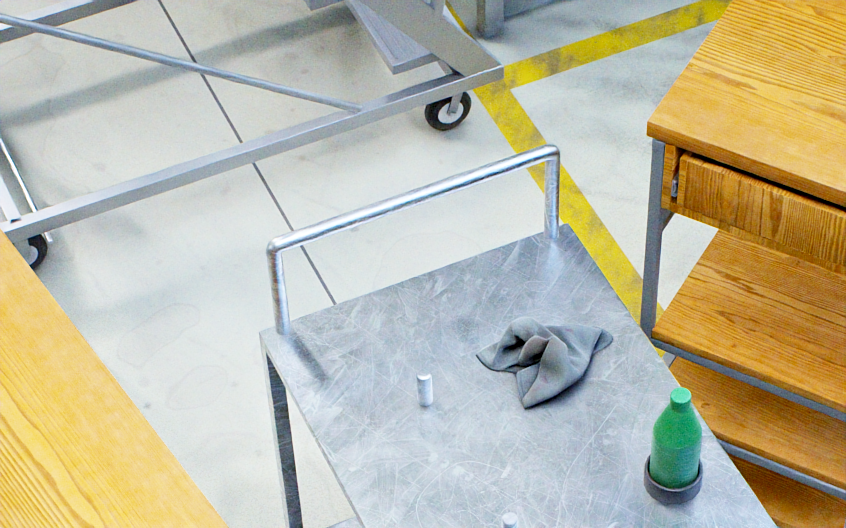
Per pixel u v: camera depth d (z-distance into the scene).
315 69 5.269
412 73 5.252
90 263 4.914
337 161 5.084
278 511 4.495
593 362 3.661
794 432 4.257
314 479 4.541
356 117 4.929
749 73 3.793
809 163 3.662
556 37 5.315
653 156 3.785
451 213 4.978
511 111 5.168
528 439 3.568
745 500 3.485
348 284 4.858
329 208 4.996
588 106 5.171
